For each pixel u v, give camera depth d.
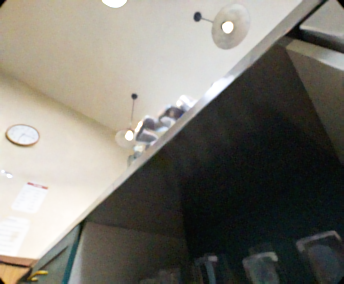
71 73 2.260
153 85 2.523
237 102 0.329
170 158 0.419
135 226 0.679
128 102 2.664
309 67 0.247
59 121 2.282
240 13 1.194
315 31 0.217
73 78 2.308
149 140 1.085
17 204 1.428
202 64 2.395
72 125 2.397
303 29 0.235
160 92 2.615
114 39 2.053
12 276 1.140
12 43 1.942
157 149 0.394
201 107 0.333
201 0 1.892
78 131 2.405
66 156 2.031
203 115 0.341
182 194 0.547
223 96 0.316
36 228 1.418
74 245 0.544
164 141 0.385
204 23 2.051
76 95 2.479
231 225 0.728
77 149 2.204
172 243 0.796
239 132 0.386
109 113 2.757
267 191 0.610
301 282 0.487
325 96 0.275
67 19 1.862
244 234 0.671
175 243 0.808
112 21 1.928
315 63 0.225
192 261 0.789
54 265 0.605
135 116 2.859
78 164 2.077
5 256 1.171
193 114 0.343
